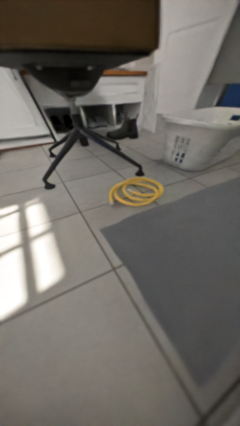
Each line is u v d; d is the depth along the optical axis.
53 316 0.265
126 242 0.380
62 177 0.666
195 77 1.423
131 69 1.007
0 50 0.246
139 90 1.000
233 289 0.291
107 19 0.229
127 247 0.368
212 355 0.218
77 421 0.182
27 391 0.200
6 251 0.371
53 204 0.515
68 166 0.756
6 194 0.567
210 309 0.266
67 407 0.190
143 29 0.249
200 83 1.415
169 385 0.202
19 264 0.343
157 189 0.537
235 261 0.336
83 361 0.221
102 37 0.244
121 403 0.192
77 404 0.191
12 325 0.256
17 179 0.657
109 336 0.243
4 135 0.829
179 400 0.193
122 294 0.291
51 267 0.336
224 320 0.251
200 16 1.153
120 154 0.600
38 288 0.302
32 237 0.404
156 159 0.811
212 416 0.183
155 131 1.292
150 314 0.265
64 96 0.452
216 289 0.291
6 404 0.192
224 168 0.715
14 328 0.252
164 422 0.180
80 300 0.284
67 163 0.785
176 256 0.348
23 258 0.355
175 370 0.213
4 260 0.352
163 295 0.283
